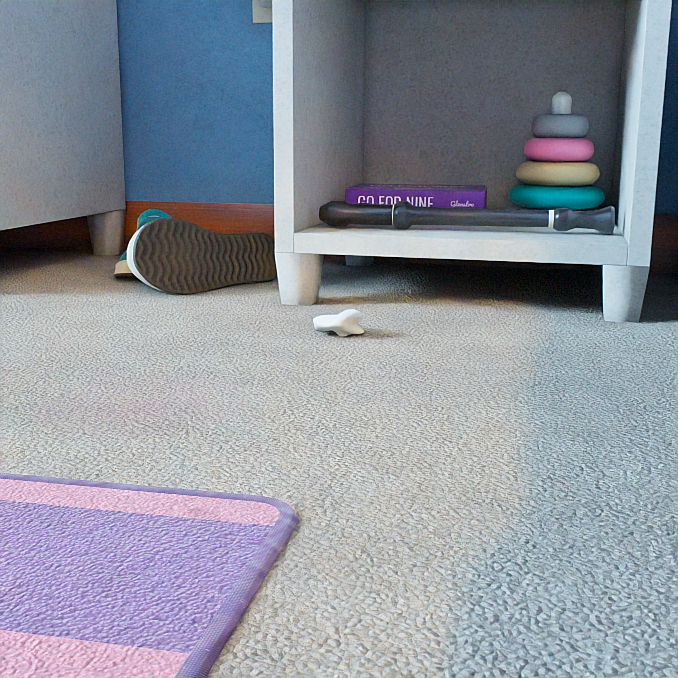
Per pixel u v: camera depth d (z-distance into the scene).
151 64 1.370
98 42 1.303
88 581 0.380
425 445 0.556
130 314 0.947
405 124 1.281
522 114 1.241
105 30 1.320
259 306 0.996
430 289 1.111
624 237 0.963
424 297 1.057
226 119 1.360
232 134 1.363
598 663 0.328
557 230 0.989
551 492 0.484
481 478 0.503
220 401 0.644
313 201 1.054
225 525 0.435
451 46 1.244
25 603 0.362
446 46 1.245
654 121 0.873
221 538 0.421
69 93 1.235
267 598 0.372
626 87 1.076
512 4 1.214
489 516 0.453
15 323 0.900
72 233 1.452
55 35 1.193
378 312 0.966
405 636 0.345
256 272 1.141
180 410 0.622
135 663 0.322
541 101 1.231
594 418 0.610
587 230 1.028
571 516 0.454
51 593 0.370
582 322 0.922
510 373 0.724
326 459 0.531
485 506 0.465
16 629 0.343
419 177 1.292
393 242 0.959
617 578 0.391
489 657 0.331
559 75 1.219
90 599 0.365
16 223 1.132
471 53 1.239
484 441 0.563
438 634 0.346
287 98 0.953
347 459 0.531
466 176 1.276
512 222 0.993
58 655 0.326
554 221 0.982
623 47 1.183
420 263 1.328
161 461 0.526
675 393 0.671
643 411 0.627
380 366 0.743
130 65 1.378
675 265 1.244
